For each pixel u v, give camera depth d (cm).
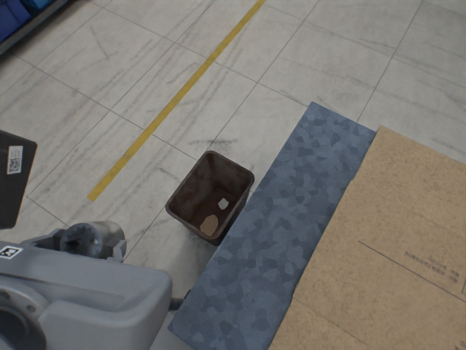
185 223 107.3
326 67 177.9
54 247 30.0
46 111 165.6
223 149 155.7
